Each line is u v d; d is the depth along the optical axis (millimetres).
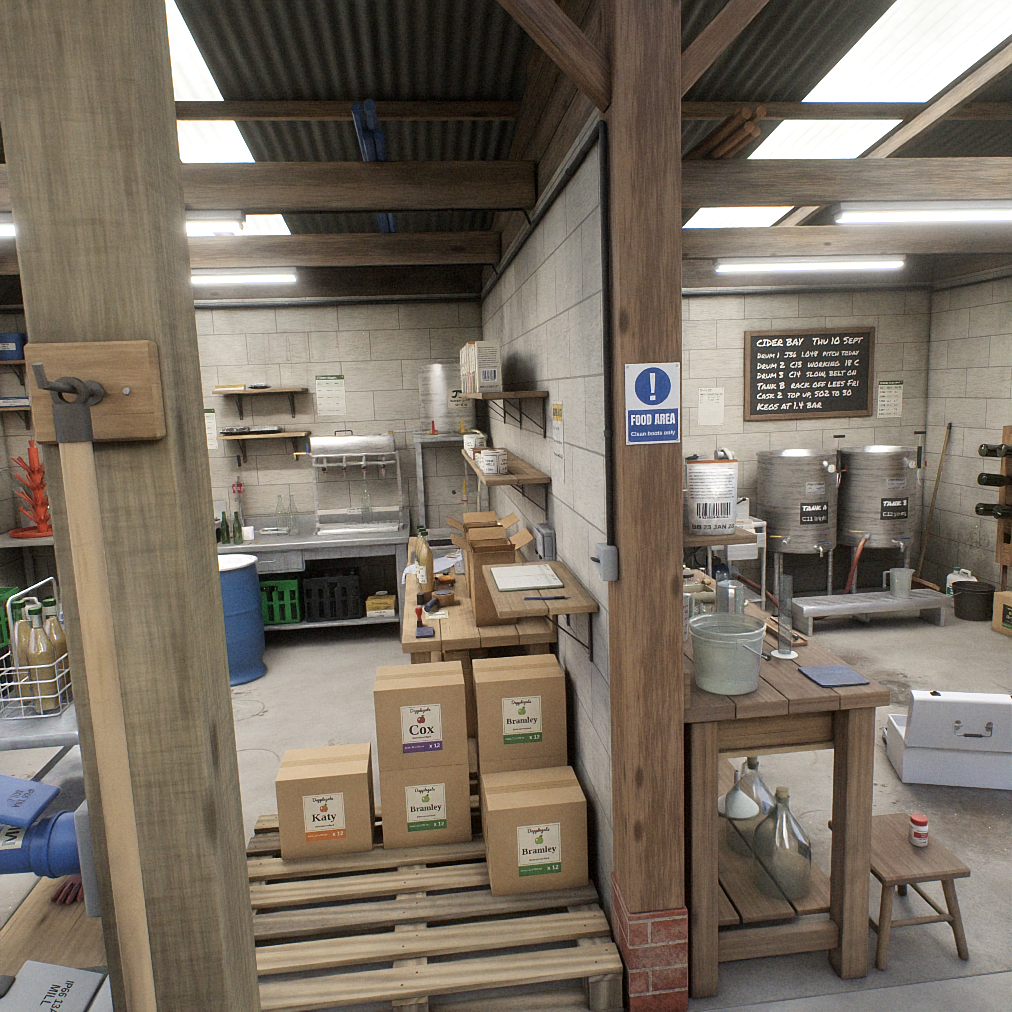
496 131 3969
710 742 2107
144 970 716
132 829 700
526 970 2152
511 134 4004
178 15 2929
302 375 5715
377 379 5781
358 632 5774
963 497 5934
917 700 3172
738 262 4566
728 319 6018
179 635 751
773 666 2340
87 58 671
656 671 2022
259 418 5724
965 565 5952
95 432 697
